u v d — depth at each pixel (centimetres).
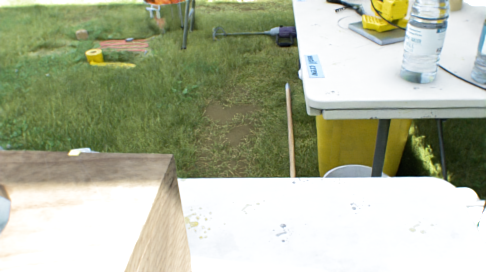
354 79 84.0
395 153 160.9
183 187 58.3
